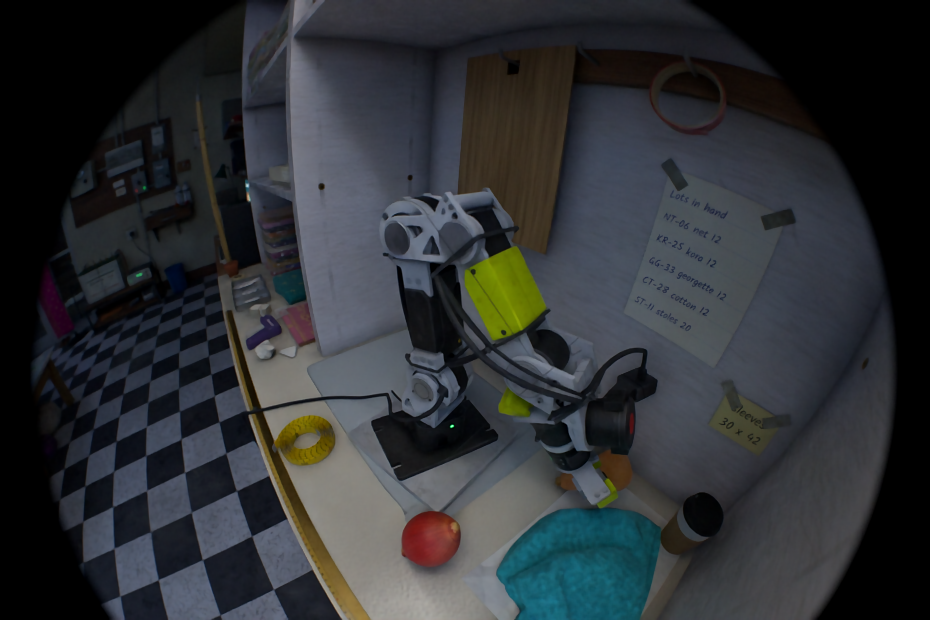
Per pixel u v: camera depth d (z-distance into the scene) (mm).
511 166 433
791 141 169
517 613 327
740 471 347
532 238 461
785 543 166
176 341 1989
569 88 308
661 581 348
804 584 107
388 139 526
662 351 401
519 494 469
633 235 373
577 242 443
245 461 1292
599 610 312
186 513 1017
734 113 203
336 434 533
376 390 628
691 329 356
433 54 458
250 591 848
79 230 1613
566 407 297
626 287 411
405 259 343
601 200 386
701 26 161
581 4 207
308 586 917
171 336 2039
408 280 358
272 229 941
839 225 164
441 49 446
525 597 310
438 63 469
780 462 279
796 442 260
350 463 489
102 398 1403
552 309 530
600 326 469
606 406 313
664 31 200
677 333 373
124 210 1947
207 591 795
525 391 325
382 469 487
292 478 453
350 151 496
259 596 843
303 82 365
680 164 284
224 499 1118
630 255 388
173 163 2095
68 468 932
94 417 1265
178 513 1005
